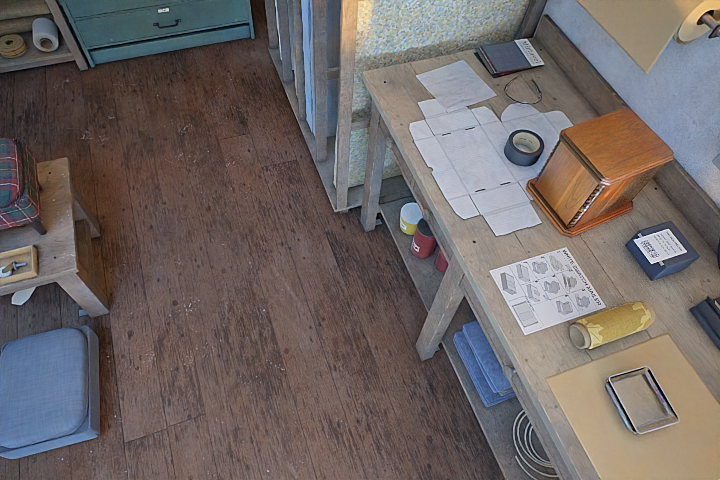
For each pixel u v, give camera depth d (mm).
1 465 1816
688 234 1439
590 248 1398
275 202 2488
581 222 1402
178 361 2047
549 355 1226
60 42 2854
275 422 1940
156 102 2810
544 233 1417
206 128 2726
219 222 2411
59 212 1897
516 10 1847
